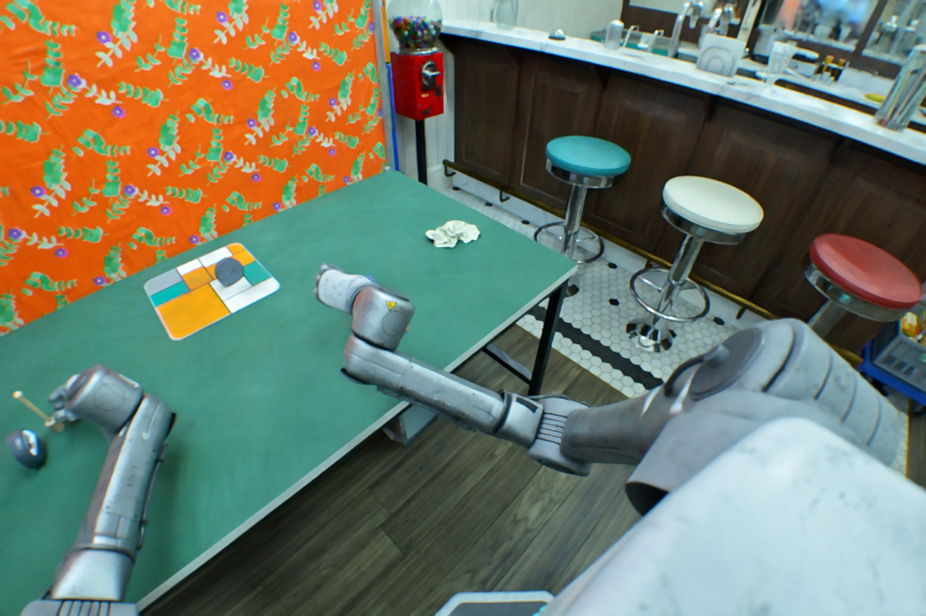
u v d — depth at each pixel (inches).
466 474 52.73
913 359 56.84
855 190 51.18
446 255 40.37
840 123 43.31
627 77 66.94
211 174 37.83
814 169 53.67
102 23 25.67
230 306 33.67
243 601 40.14
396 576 43.33
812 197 56.26
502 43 72.61
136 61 28.60
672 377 11.72
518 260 40.23
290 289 35.76
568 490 51.53
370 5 40.59
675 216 52.18
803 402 7.62
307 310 33.87
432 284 37.00
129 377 27.78
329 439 25.32
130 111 30.07
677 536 4.50
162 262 38.06
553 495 51.00
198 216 38.88
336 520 47.50
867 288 39.62
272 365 29.42
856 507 4.67
